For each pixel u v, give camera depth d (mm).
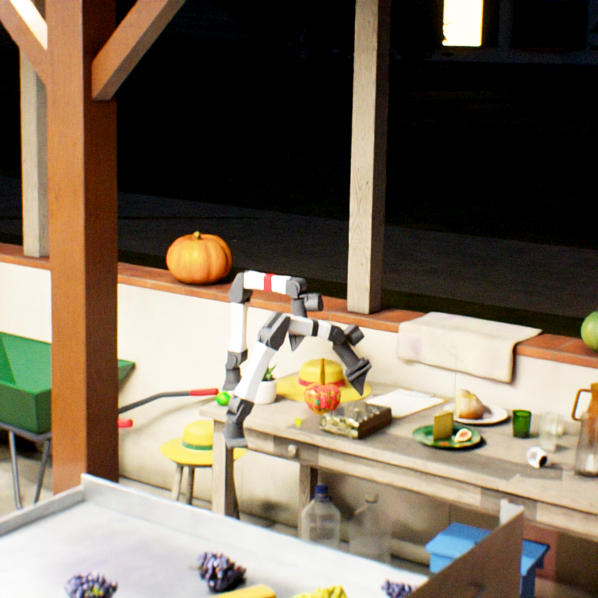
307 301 4683
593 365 4485
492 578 2486
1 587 2810
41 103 6007
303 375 4816
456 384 4828
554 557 4690
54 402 3468
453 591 2336
